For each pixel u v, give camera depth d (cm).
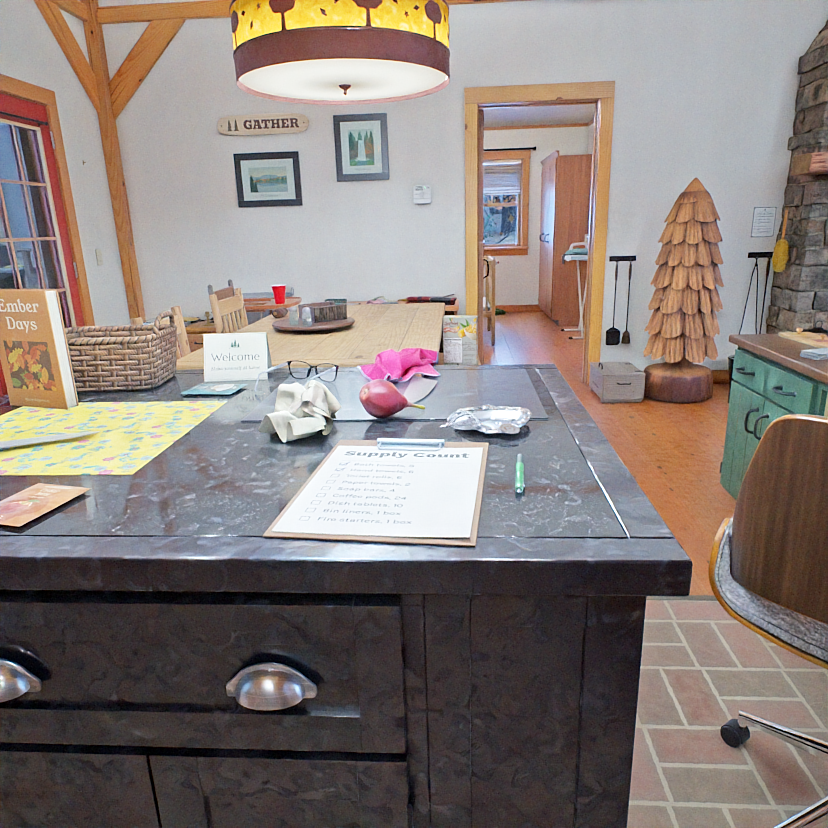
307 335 304.5
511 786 75.6
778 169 448.8
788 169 448.4
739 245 465.0
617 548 64.0
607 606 67.1
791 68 430.4
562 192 742.0
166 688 72.5
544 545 65.1
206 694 72.3
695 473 322.4
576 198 742.9
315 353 259.8
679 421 405.5
